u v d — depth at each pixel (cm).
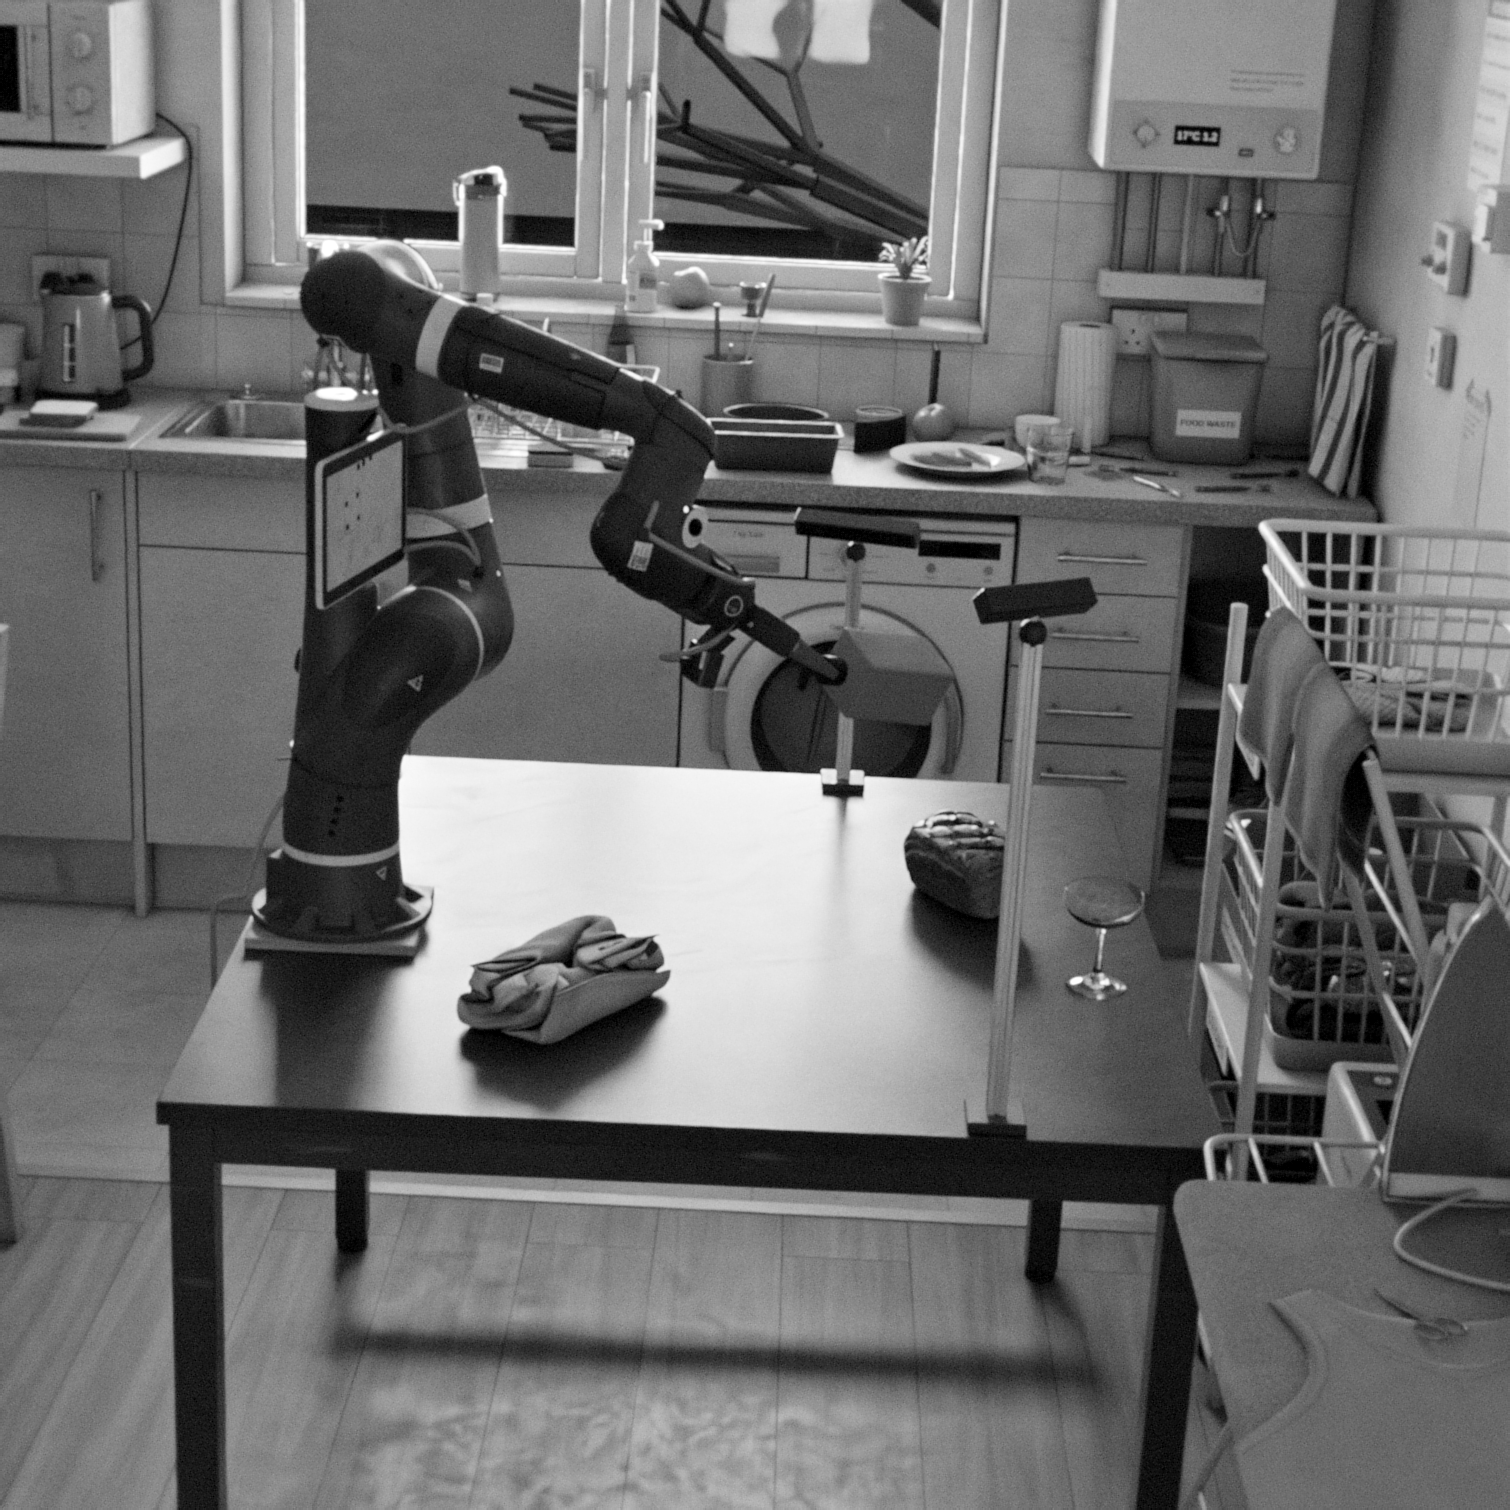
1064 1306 394.6
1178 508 488.7
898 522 366.0
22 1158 423.4
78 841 523.0
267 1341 374.9
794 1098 281.5
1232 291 529.4
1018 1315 391.5
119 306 521.5
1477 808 413.9
